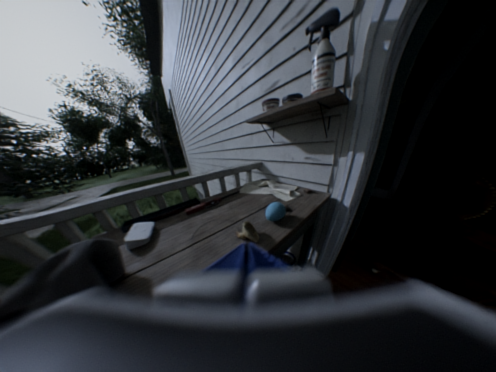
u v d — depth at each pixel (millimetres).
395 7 218
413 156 3015
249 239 290
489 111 2027
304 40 373
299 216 358
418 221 1092
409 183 2050
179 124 2825
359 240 1025
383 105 346
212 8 672
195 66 1167
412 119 1170
